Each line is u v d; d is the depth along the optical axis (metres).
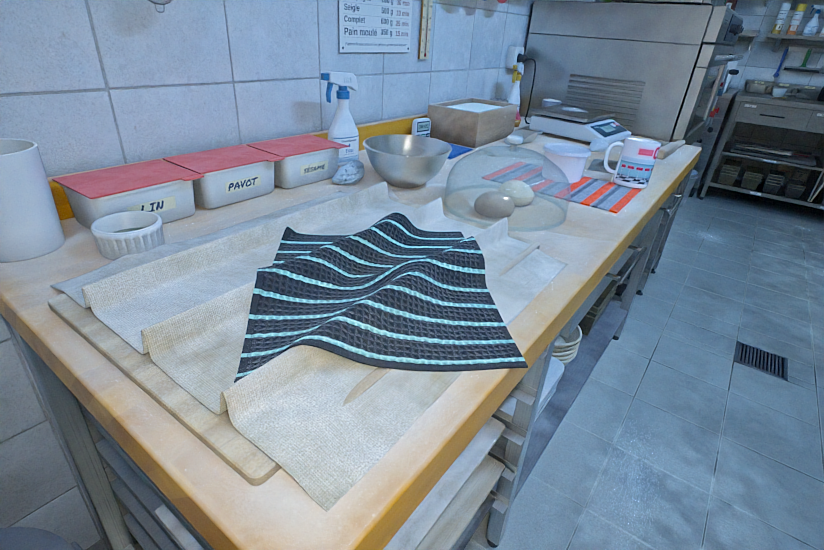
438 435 0.421
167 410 0.421
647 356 2.021
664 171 1.341
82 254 0.678
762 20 3.956
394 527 0.380
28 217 0.635
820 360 2.077
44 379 0.771
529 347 0.554
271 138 1.100
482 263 0.651
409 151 1.136
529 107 2.062
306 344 0.443
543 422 1.412
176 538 0.760
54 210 0.676
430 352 0.513
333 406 0.427
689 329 2.234
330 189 1.009
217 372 0.457
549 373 1.352
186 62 0.885
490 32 1.735
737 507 1.385
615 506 1.361
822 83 3.869
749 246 3.225
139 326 0.514
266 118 1.070
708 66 1.637
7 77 0.686
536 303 0.638
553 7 1.860
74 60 0.744
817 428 1.698
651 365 1.966
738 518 1.352
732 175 3.956
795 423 1.714
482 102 1.676
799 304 2.527
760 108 3.656
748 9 3.984
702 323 2.290
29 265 0.641
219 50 0.929
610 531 1.291
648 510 1.356
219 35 0.919
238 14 0.936
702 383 1.883
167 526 0.775
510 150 0.917
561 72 1.929
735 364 2.010
